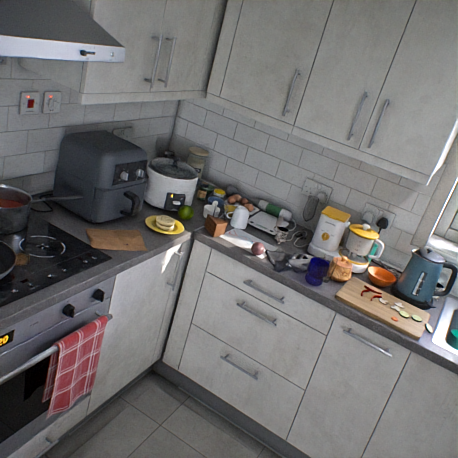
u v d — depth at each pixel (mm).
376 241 2365
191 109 2927
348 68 2162
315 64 2223
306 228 2750
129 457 2303
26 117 2074
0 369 1623
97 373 2170
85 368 1944
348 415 2225
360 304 2106
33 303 1600
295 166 2707
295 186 2733
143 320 2335
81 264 1852
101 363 2163
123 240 2095
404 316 2101
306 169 2682
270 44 2297
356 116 2147
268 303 2285
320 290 2162
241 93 2417
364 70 2134
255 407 2455
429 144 2082
